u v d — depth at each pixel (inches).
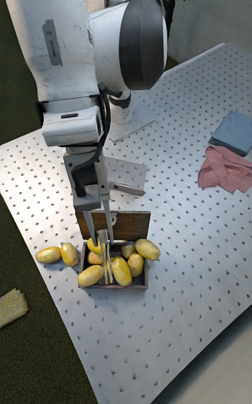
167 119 46.01
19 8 8.14
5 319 59.23
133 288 27.85
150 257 27.81
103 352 27.19
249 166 39.37
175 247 33.66
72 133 8.58
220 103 48.10
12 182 38.77
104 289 30.46
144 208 36.28
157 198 37.16
